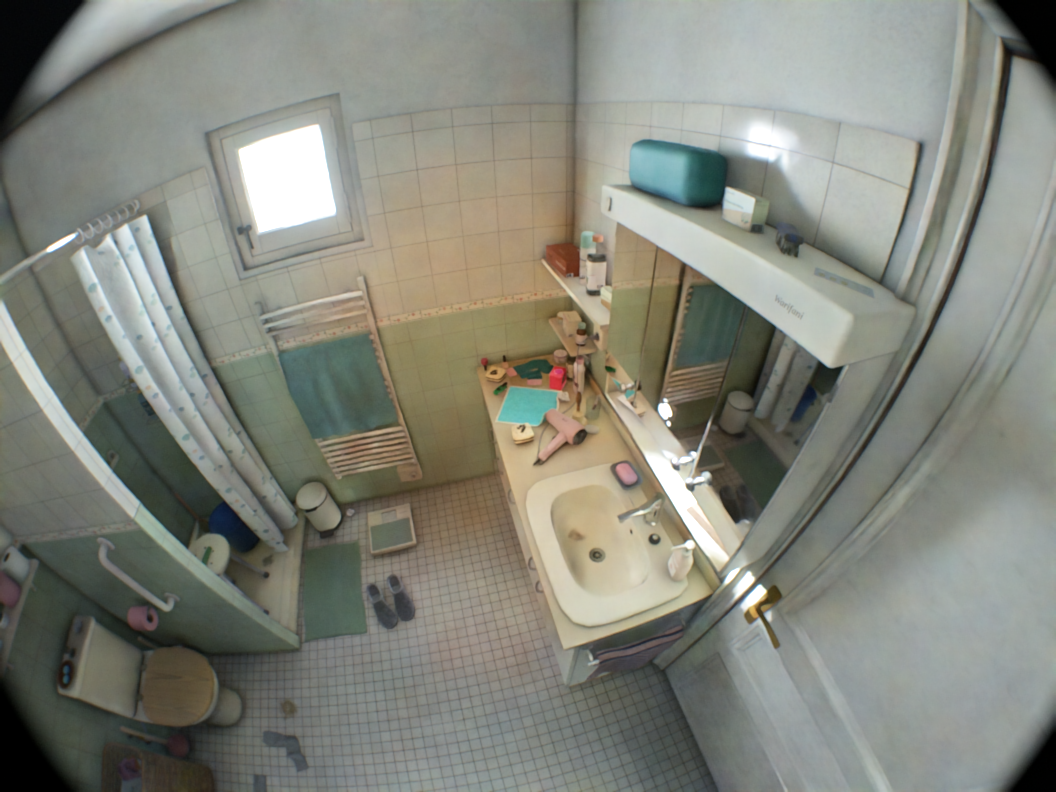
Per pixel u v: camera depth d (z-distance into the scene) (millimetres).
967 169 246
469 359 1910
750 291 500
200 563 1062
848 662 562
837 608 607
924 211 319
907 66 260
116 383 1303
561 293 1819
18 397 436
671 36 675
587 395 1756
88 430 1179
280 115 1013
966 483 348
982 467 322
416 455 2209
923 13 190
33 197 633
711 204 677
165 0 423
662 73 766
